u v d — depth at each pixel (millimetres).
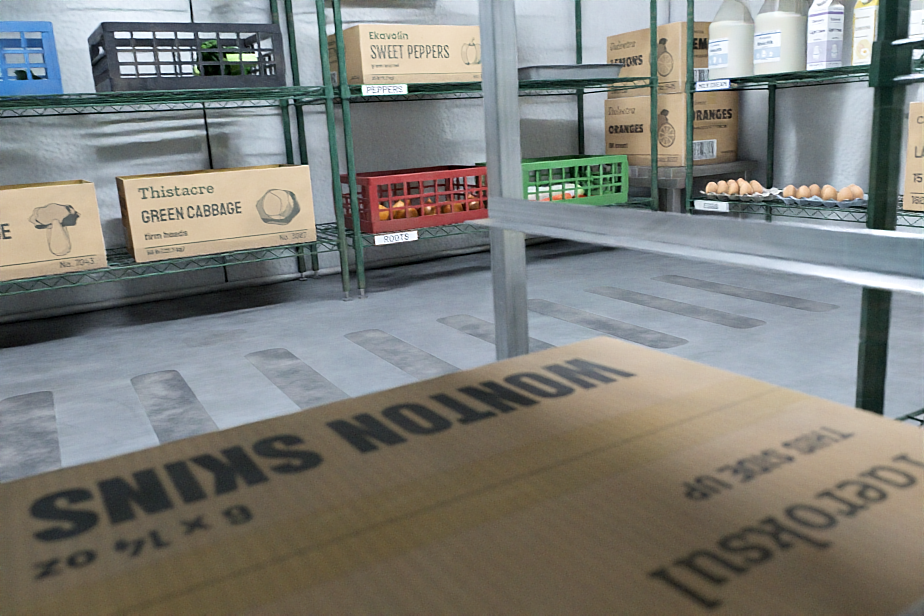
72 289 2372
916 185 2143
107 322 2228
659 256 2751
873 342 678
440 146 2912
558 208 614
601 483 292
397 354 1732
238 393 1532
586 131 3237
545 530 261
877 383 685
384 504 286
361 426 364
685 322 1858
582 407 371
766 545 244
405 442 342
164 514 288
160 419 1410
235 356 1797
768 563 234
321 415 381
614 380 406
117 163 2374
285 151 2625
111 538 272
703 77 2848
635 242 523
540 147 3136
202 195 2097
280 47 2124
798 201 2431
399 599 227
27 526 285
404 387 415
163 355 1842
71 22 2249
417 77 2336
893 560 231
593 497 282
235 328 2065
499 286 718
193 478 318
